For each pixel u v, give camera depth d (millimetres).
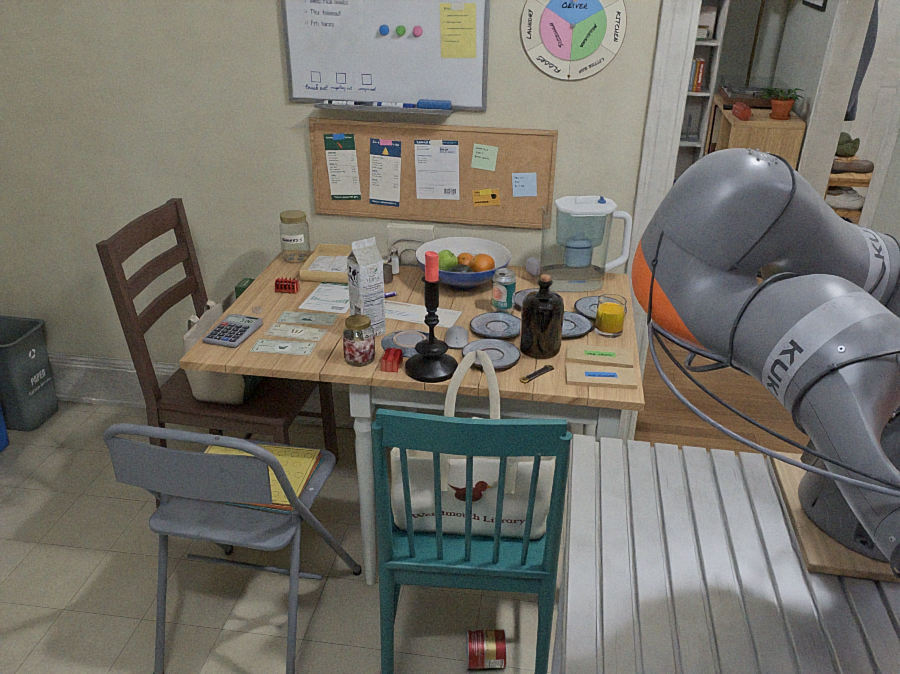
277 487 1940
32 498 2594
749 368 814
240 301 2235
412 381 1862
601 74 2273
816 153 4315
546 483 1726
